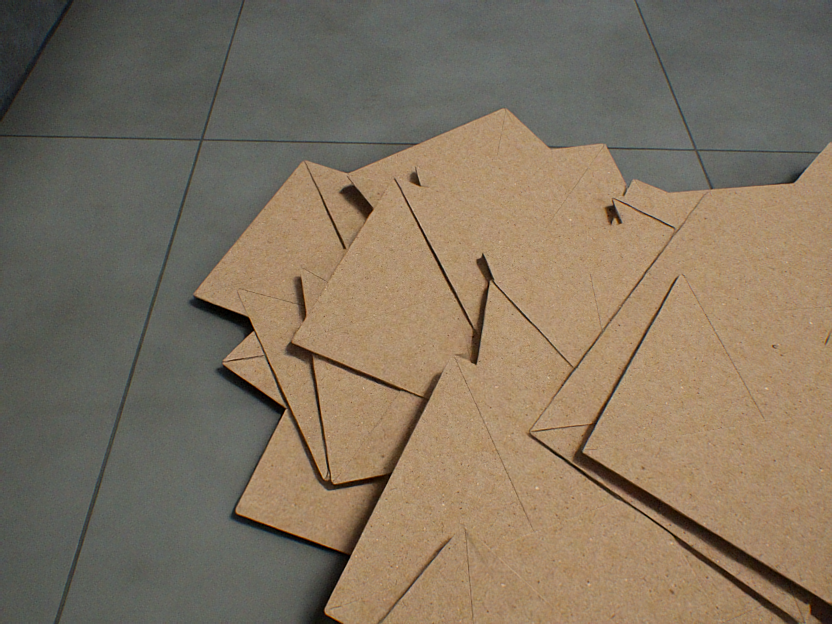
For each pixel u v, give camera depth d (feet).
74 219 1.135
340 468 0.838
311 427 0.877
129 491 0.846
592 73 1.450
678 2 1.651
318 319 0.951
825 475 0.785
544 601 0.691
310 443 0.863
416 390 0.894
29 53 1.382
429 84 1.407
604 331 0.915
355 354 0.921
